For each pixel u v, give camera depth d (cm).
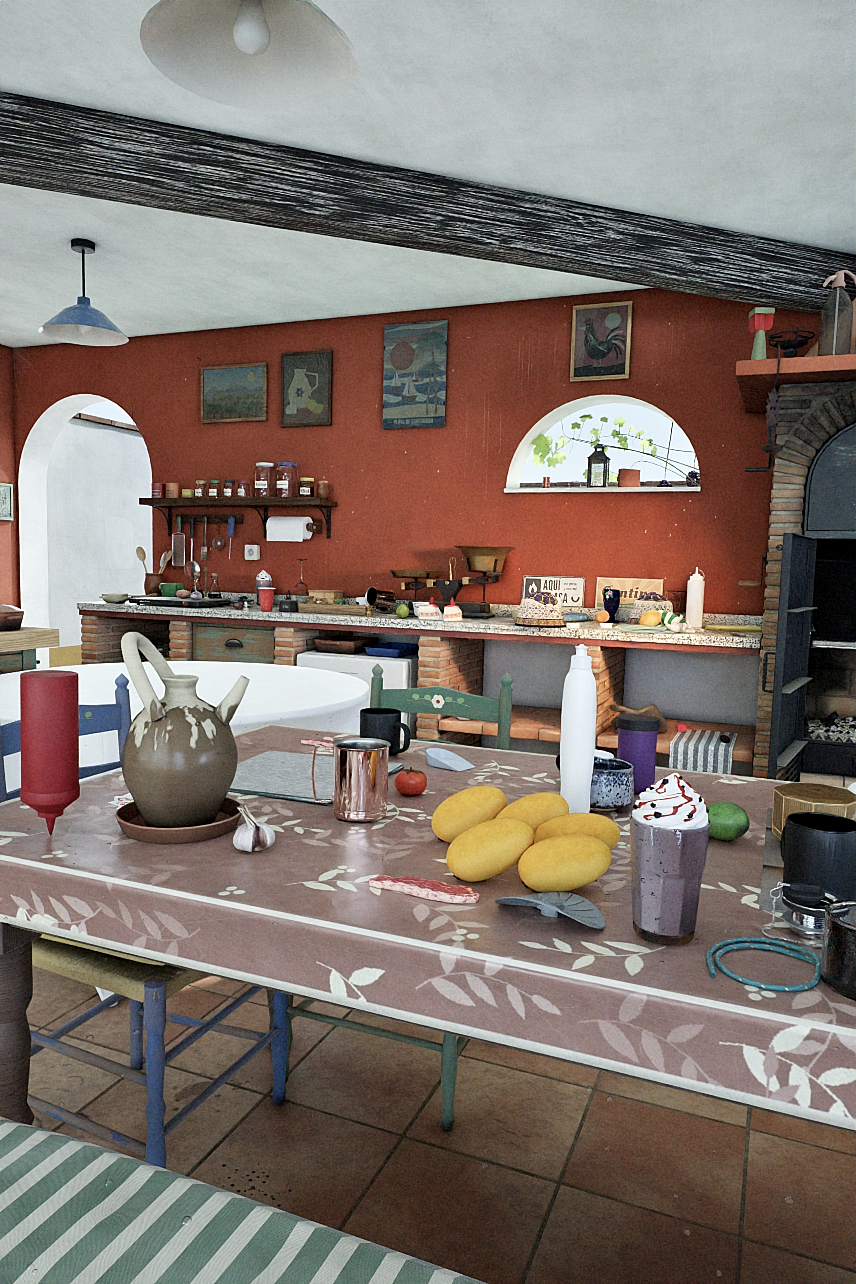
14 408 531.0
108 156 244.7
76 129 241.3
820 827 116.5
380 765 138.4
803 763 319.8
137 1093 189.4
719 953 93.1
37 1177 93.5
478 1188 163.2
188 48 143.3
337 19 199.5
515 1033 90.7
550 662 414.3
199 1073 197.4
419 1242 149.9
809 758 318.9
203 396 476.1
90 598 598.9
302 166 263.0
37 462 544.7
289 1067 200.5
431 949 92.1
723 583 382.4
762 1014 80.2
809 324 361.1
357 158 268.0
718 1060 82.9
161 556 497.8
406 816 142.5
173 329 475.1
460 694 212.8
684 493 385.6
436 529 432.0
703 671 387.8
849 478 300.2
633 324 388.0
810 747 318.5
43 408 522.2
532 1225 154.4
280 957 101.2
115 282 395.9
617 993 84.8
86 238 341.8
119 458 616.2
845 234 317.9
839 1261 148.1
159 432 491.2
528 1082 197.1
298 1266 82.7
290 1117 182.6
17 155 237.1
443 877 115.2
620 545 398.1
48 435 541.1
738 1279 144.0
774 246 324.3
